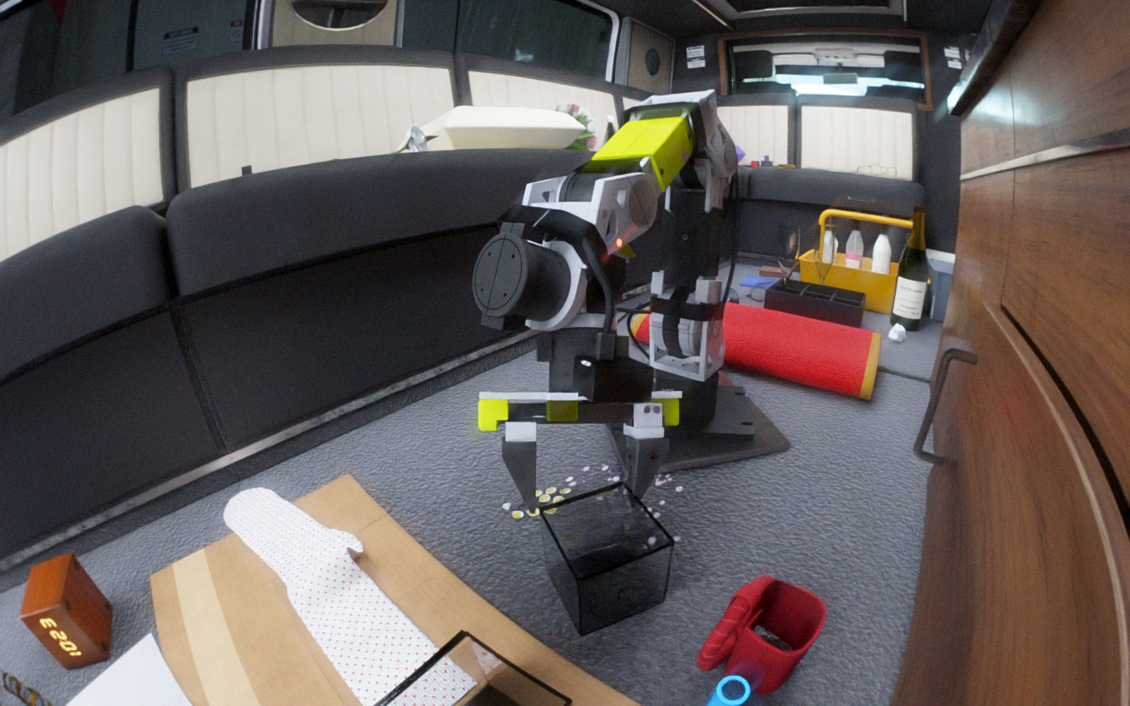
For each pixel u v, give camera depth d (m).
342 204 0.454
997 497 0.147
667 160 0.344
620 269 0.331
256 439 0.457
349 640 0.256
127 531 0.307
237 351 0.419
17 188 0.261
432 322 0.635
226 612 0.255
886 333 0.810
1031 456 0.118
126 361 0.305
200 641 0.216
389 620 0.280
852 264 1.066
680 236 0.462
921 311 0.788
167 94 0.514
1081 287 0.102
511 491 0.448
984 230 0.314
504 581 0.333
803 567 0.311
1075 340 0.107
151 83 0.472
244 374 0.430
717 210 0.442
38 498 0.194
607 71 1.719
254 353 0.437
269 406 0.463
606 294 0.269
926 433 0.308
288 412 0.485
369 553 0.352
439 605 0.302
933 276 0.867
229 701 0.175
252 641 0.235
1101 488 0.056
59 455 0.229
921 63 1.142
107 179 0.453
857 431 0.490
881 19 1.131
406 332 0.604
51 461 0.218
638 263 1.025
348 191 0.455
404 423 0.588
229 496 0.413
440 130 0.668
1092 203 0.083
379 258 0.545
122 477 0.304
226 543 0.335
